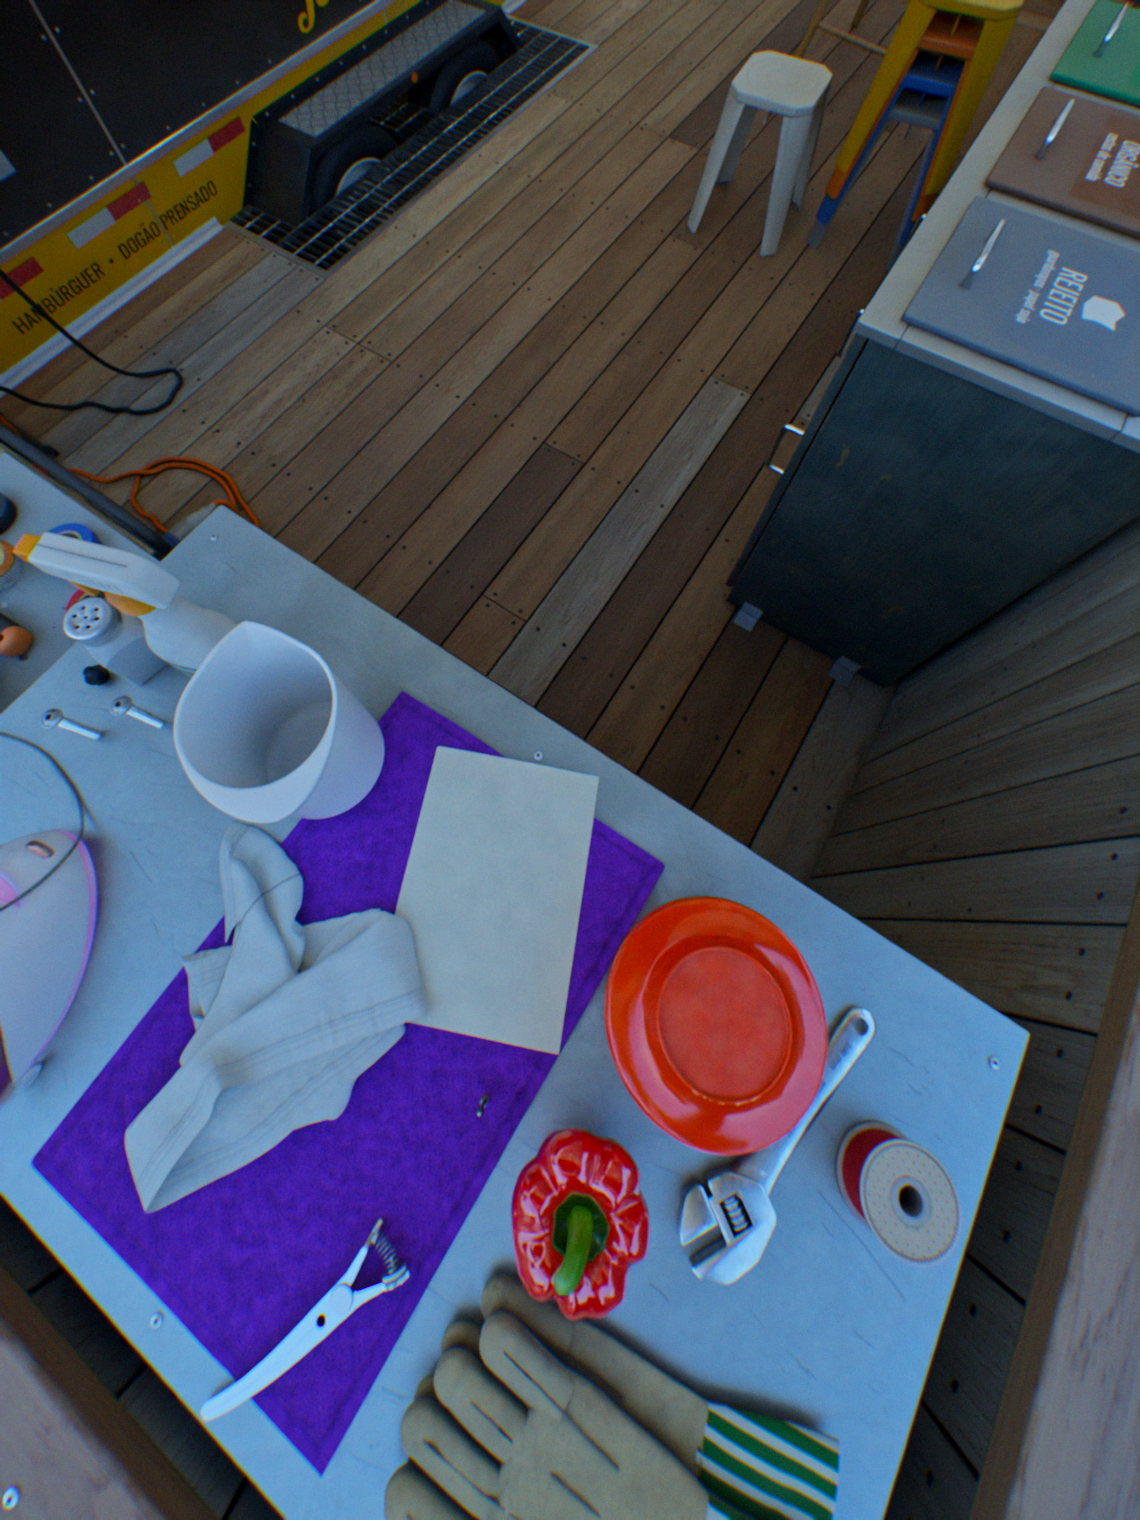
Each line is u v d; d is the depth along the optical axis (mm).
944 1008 526
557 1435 403
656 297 2249
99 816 593
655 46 2927
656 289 2266
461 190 2503
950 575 1222
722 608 1747
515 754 615
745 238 2376
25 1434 414
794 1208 474
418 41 2611
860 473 1156
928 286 943
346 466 1954
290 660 520
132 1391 474
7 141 1805
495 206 2462
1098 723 793
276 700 574
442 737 618
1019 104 1157
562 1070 510
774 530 1413
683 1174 483
